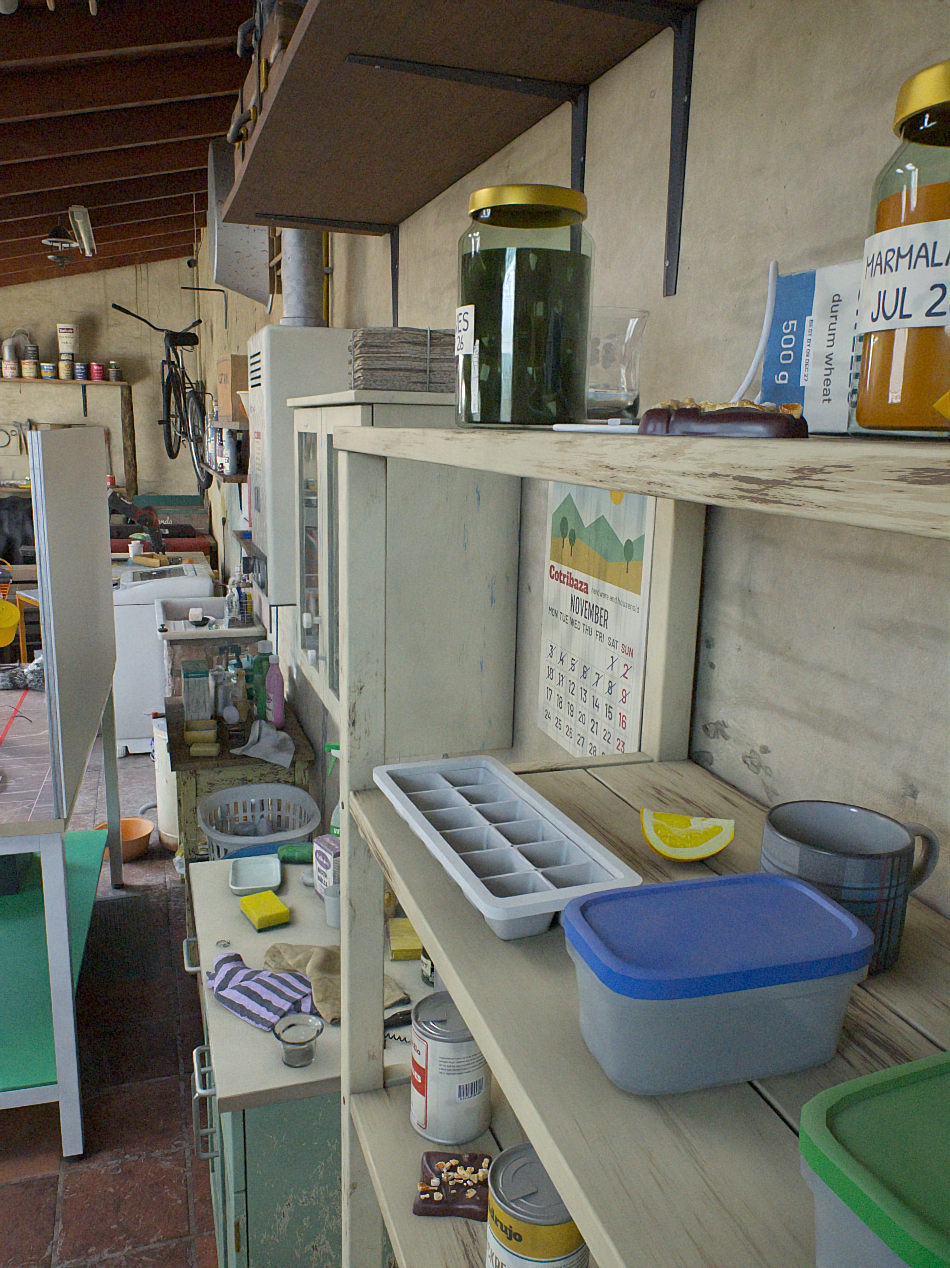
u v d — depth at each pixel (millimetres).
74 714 2433
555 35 1011
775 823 651
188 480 8270
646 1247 395
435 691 1436
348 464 822
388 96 1211
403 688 1419
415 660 1416
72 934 3039
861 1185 332
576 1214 428
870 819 648
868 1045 530
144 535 6988
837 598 782
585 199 717
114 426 8001
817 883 588
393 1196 821
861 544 753
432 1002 917
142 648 5223
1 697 3178
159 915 3641
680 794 889
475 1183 824
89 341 7814
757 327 866
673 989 456
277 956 1682
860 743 765
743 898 538
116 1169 2405
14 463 7810
